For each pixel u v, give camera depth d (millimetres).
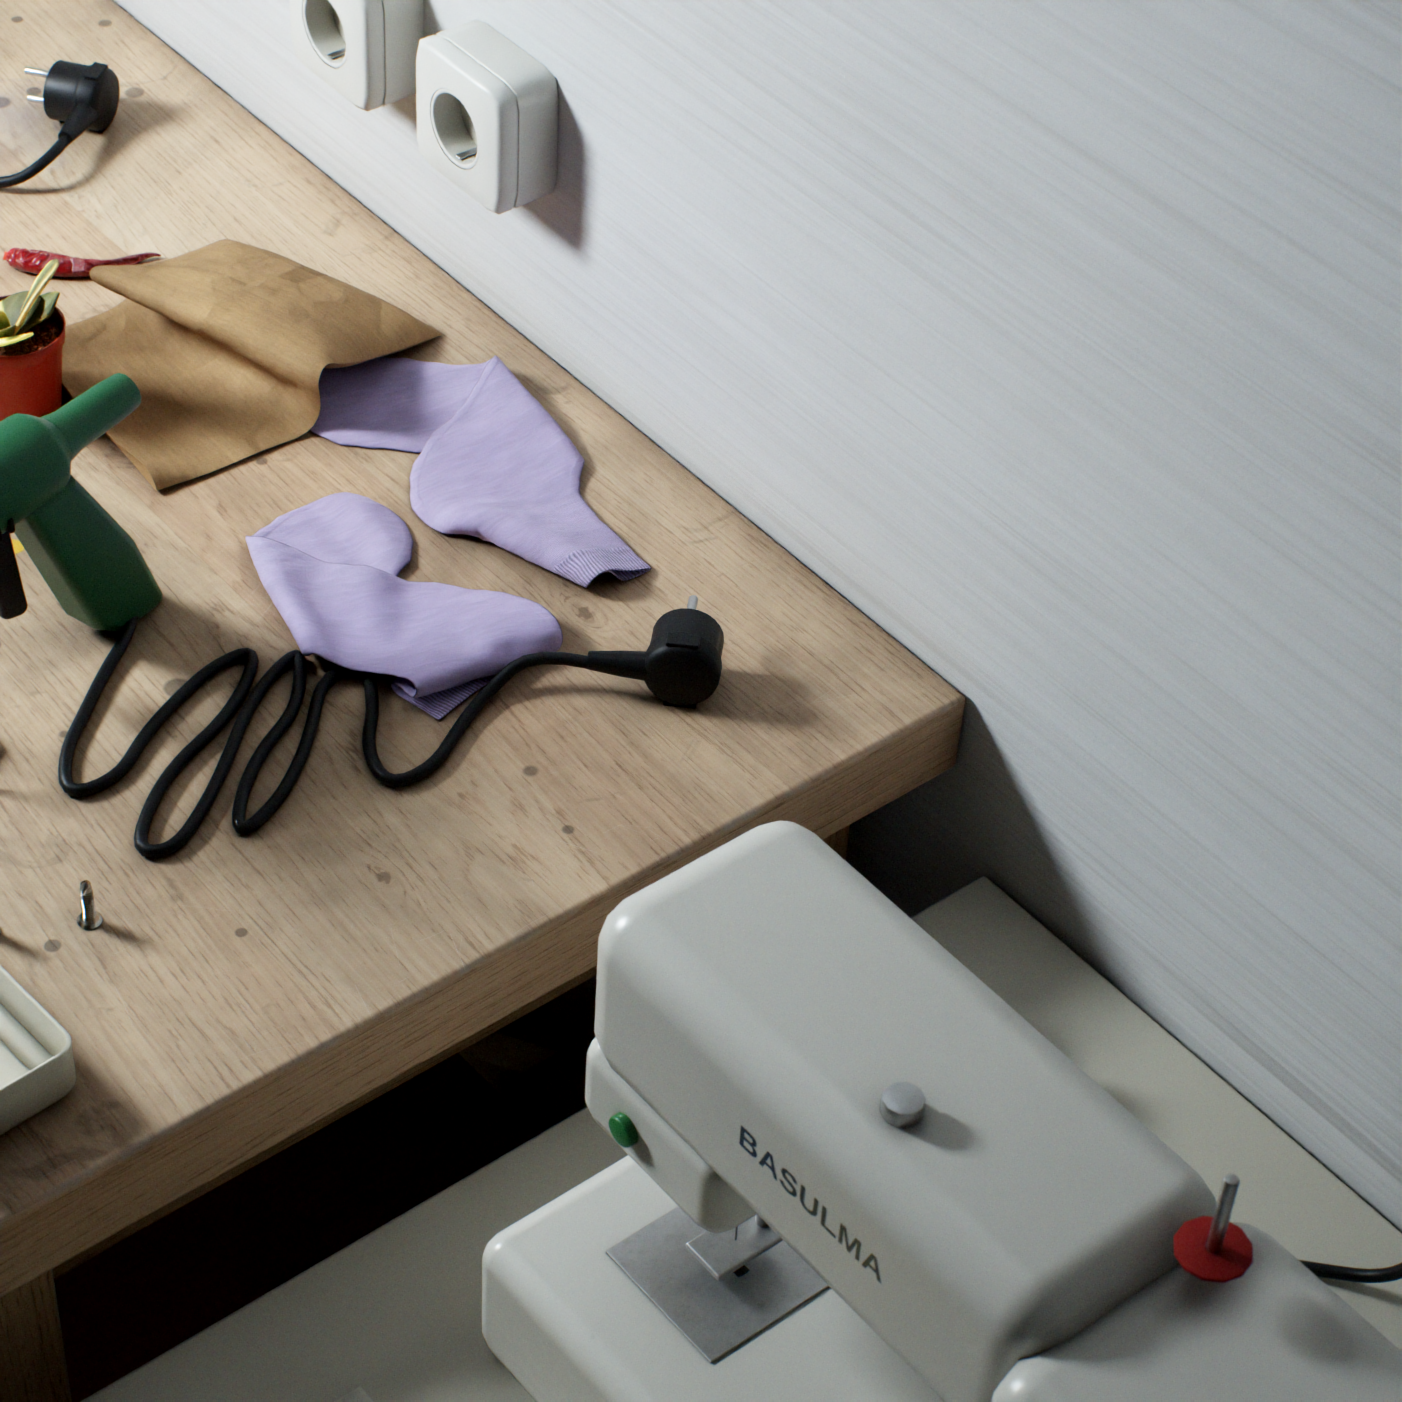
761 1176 1161
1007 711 1535
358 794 1483
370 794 1483
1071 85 1310
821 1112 1122
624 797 1490
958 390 1459
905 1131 1113
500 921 1428
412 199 1794
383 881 1443
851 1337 1293
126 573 1533
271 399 1687
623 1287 1306
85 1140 1326
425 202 1783
